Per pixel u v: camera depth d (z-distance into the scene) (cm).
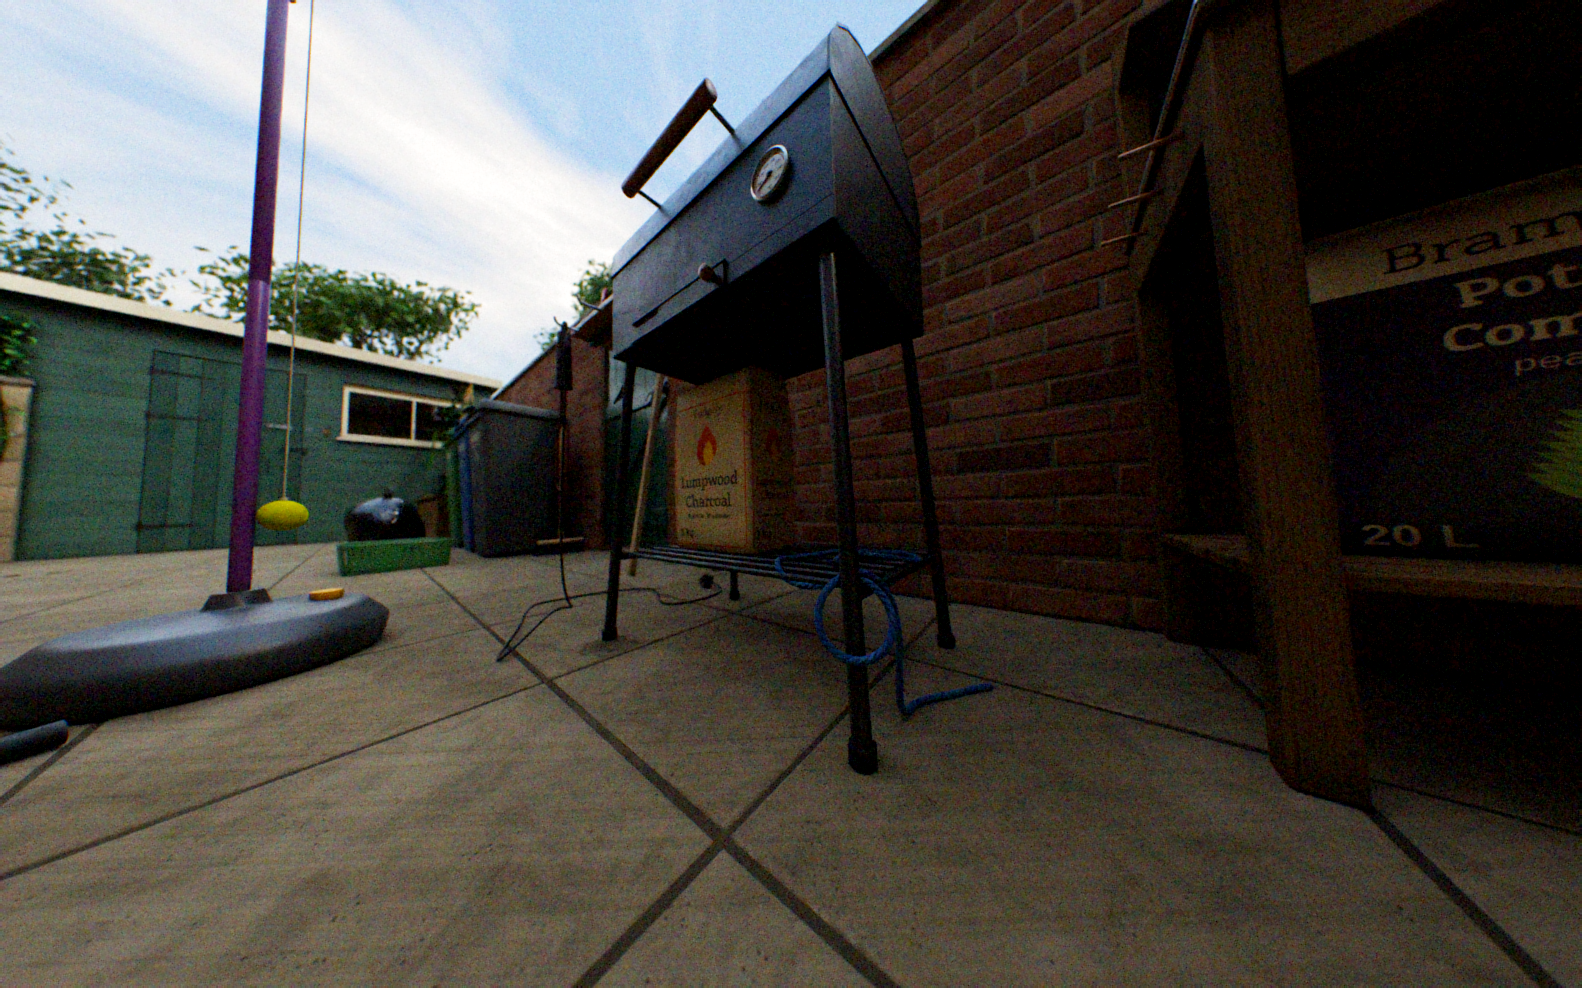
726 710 49.4
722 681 57.7
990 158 96.6
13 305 279.0
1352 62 34.3
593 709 50.5
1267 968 21.1
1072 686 53.2
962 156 101.1
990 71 97.0
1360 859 27.3
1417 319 39.2
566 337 93.1
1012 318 91.9
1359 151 41.9
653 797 35.0
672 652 69.9
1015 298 91.7
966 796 34.0
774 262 50.5
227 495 346.7
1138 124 73.7
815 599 106.3
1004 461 92.1
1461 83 35.2
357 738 45.3
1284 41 35.5
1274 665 34.9
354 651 72.7
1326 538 33.0
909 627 80.2
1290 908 24.2
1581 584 26.7
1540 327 35.1
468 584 141.5
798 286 56.2
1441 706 46.2
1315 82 35.8
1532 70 34.2
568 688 56.7
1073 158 84.9
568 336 94.0
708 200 59.5
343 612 72.0
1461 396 37.4
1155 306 71.3
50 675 49.5
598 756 41.0
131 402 312.9
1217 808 32.1
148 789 37.4
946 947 22.5
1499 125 39.3
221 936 24.1
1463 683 51.5
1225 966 21.3
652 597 113.6
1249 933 22.8
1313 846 28.4
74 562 257.2
